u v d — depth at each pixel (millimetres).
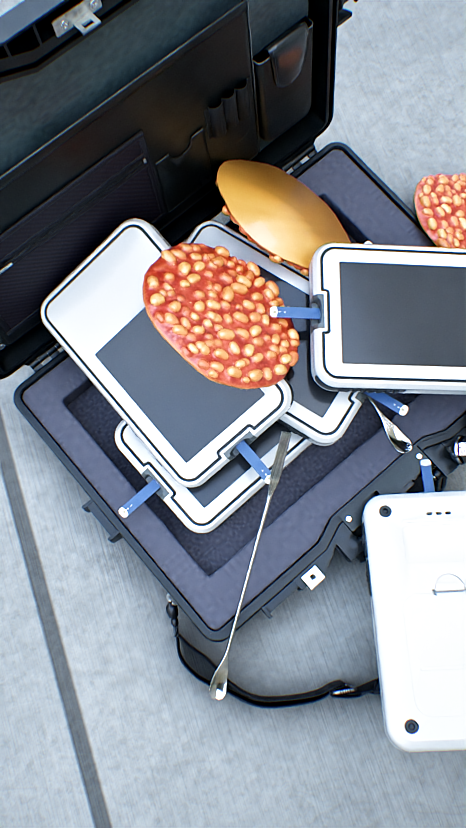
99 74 521
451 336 615
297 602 690
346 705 671
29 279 609
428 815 651
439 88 811
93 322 622
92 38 496
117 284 616
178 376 612
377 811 652
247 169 685
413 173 788
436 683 579
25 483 711
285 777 657
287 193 696
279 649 681
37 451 718
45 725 664
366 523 636
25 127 511
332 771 658
